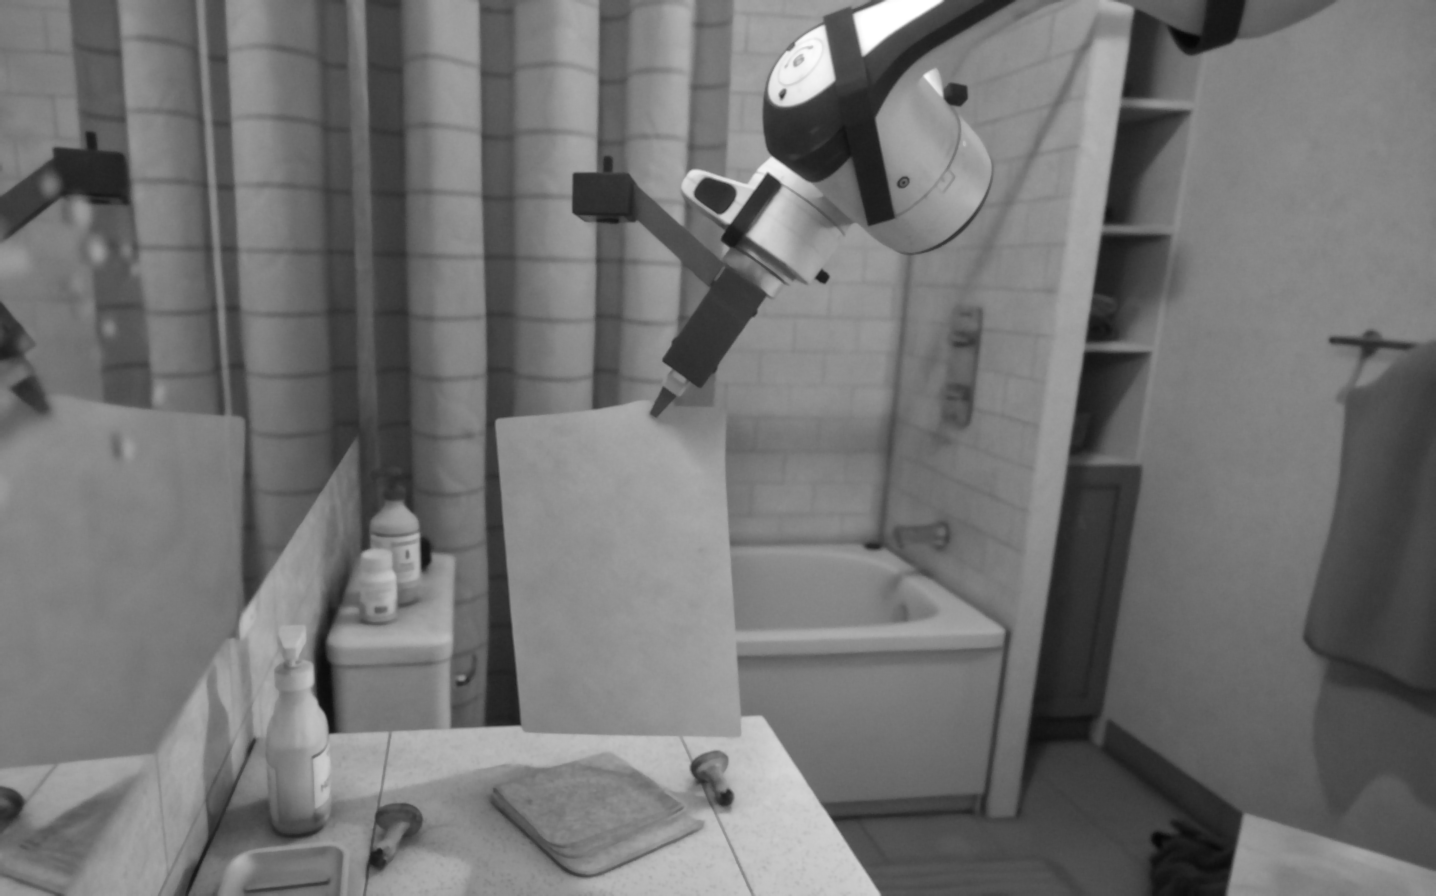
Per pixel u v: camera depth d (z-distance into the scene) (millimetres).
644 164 1718
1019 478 2229
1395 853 1890
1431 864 1819
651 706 857
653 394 1814
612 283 1895
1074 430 2661
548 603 863
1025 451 2204
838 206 665
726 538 808
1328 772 2035
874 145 592
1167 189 2461
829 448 2884
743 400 2807
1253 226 2219
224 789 810
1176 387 2462
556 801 813
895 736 2298
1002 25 546
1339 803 2010
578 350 1794
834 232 729
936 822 2354
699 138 1854
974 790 2370
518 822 788
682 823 793
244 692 885
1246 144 2237
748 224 721
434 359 1737
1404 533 1780
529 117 1691
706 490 804
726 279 724
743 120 2616
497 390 1914
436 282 1702
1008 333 2270
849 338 2810
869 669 2243
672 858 753
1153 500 2547
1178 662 2462
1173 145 2439
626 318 1808
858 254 2754
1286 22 528
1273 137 2162
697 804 830
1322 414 2043
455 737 935
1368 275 1938
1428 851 1825
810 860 755
